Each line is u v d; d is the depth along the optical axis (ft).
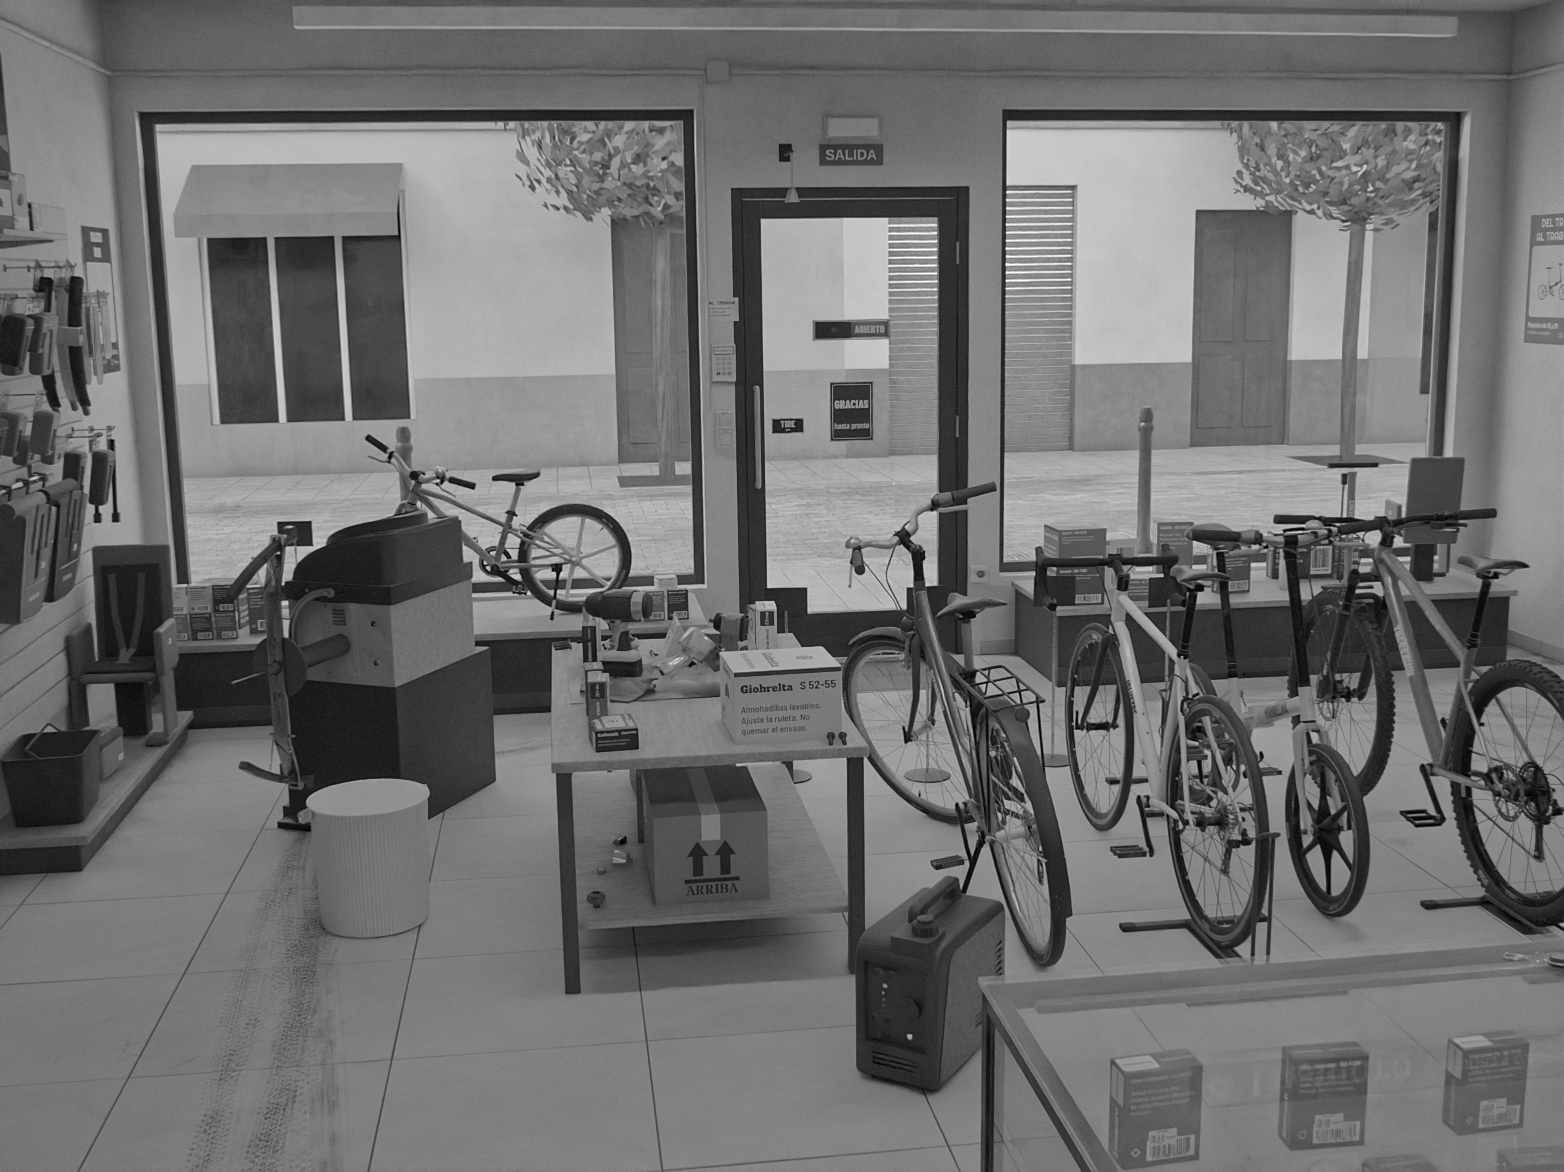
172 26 22.944
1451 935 14.832
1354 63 25.358
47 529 17.371
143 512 24.071
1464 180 26.029
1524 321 25.697
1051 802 13.197
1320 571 25.833
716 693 15.617
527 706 23.000
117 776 18.933
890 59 24.385
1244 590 24.750
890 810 18.607
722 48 24.027
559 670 16.685
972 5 24.408
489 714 19.645
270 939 15.153
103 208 22.506
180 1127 11.743
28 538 16.779
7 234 15.931
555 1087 12.283
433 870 16.906
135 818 18.682
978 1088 12.176
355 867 14.982
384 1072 12.544
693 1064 12.616
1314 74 25.216
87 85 21.913
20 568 16.800
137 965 14.591
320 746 18.176
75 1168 11.197
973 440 25.597
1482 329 26.427
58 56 20.644
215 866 17.083
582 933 15.207
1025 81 24.716
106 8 22.783
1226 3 24.575
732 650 16.343
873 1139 11.471
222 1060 12.770
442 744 18.672
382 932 15.154
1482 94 25.728
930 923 11.992
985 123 24.747
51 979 14.308
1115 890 16.074
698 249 24.541
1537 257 25.261
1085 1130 5.653
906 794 18.475
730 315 24.728
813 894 14.465
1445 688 23.655
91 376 20.353
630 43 23.837
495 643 22.790
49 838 16.831
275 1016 13.537
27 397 18.809
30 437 17.008
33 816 17.121
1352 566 26.174
